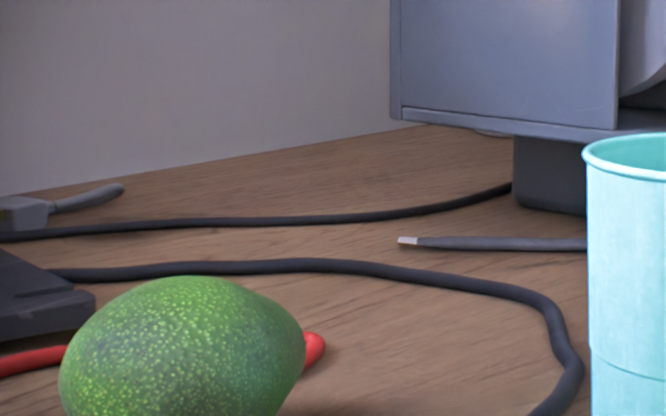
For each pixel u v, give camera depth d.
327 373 0.497
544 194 0.760
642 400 0.384
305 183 0.841
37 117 0.829
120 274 0.613
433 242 0.672
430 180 0.852
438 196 0.805
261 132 0.968
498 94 0.663
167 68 0.898
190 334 0.384
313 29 0.994
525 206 0.779
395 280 0.619
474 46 0.668
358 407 0.464
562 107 0.641
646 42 0.628
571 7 0.630
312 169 0.886
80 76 0.848
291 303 0.585
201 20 0.915
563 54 0.636
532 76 0.649
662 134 0.429
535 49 0.646
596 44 0.625
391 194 0.810
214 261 0.628
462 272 0.637
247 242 0.691
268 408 0.403
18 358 0.493
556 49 0.638
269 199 0.794
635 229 0.375
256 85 0.959
